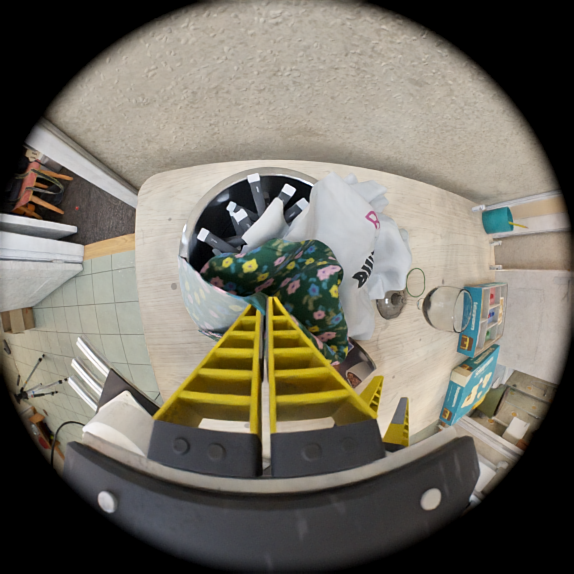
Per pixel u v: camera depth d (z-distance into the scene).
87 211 0.810
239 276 0.153
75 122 0.083
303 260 0.188
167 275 0.261
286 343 0.075
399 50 0.066
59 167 0.669
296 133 0.237
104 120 0.110
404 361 0.335
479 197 0.370
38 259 0.449
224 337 0.069
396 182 0.314
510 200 0.306
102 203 0.832
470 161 0.219
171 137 0.197
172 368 0.267
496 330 0.339
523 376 1.509
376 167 0.333
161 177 0.249
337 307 0.151
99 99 0.077
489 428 1.142
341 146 0.270
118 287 0.888
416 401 0.354
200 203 0.174
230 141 0.241
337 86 0.138
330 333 0.172
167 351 0.265
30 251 0.385
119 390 0.226
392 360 0.329
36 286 0.538
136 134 0.162
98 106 0.085
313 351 0.064
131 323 0.911
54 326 0.777
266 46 0.084
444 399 0.379
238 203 0.230
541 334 0.463
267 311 0.085
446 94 0.099
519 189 0.223
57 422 0.729
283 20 0.054
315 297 0.150
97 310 0.863
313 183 0.191
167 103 0.132
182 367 0.270
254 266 0.149
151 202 0.249
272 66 0.111
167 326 0.264
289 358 0.066
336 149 0.280
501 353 0.842
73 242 0.800
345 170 0.296
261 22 0.055
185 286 0.168
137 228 0.248
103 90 0.069
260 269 0.153
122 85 0.078
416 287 0.329
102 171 0.189
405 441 0.157
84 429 0.145
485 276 0.385
